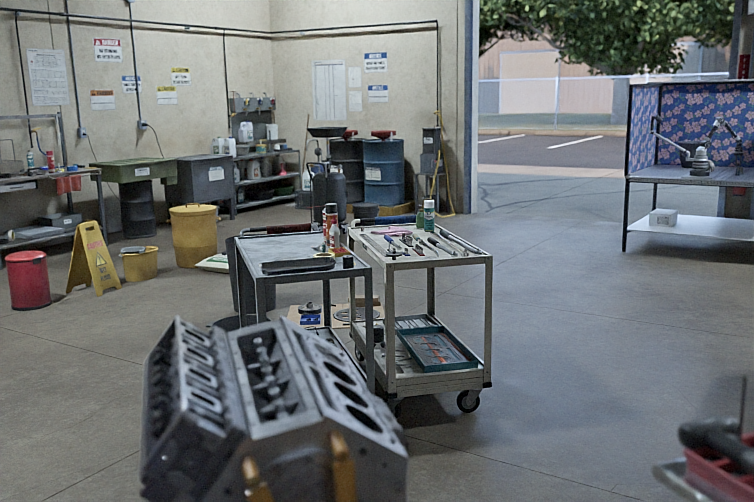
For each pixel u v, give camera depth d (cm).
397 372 379.0
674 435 359.2
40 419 392.2
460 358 394.1
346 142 1014.4
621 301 581.0
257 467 140.8
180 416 136.9
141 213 871.7
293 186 1129.0
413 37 994.7
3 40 778.5
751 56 782.9
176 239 718.3
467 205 988.1
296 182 1153.3
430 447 351.6
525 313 555.3
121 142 914.8
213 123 1042.5
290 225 441.4
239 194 1053.6
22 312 586.5
